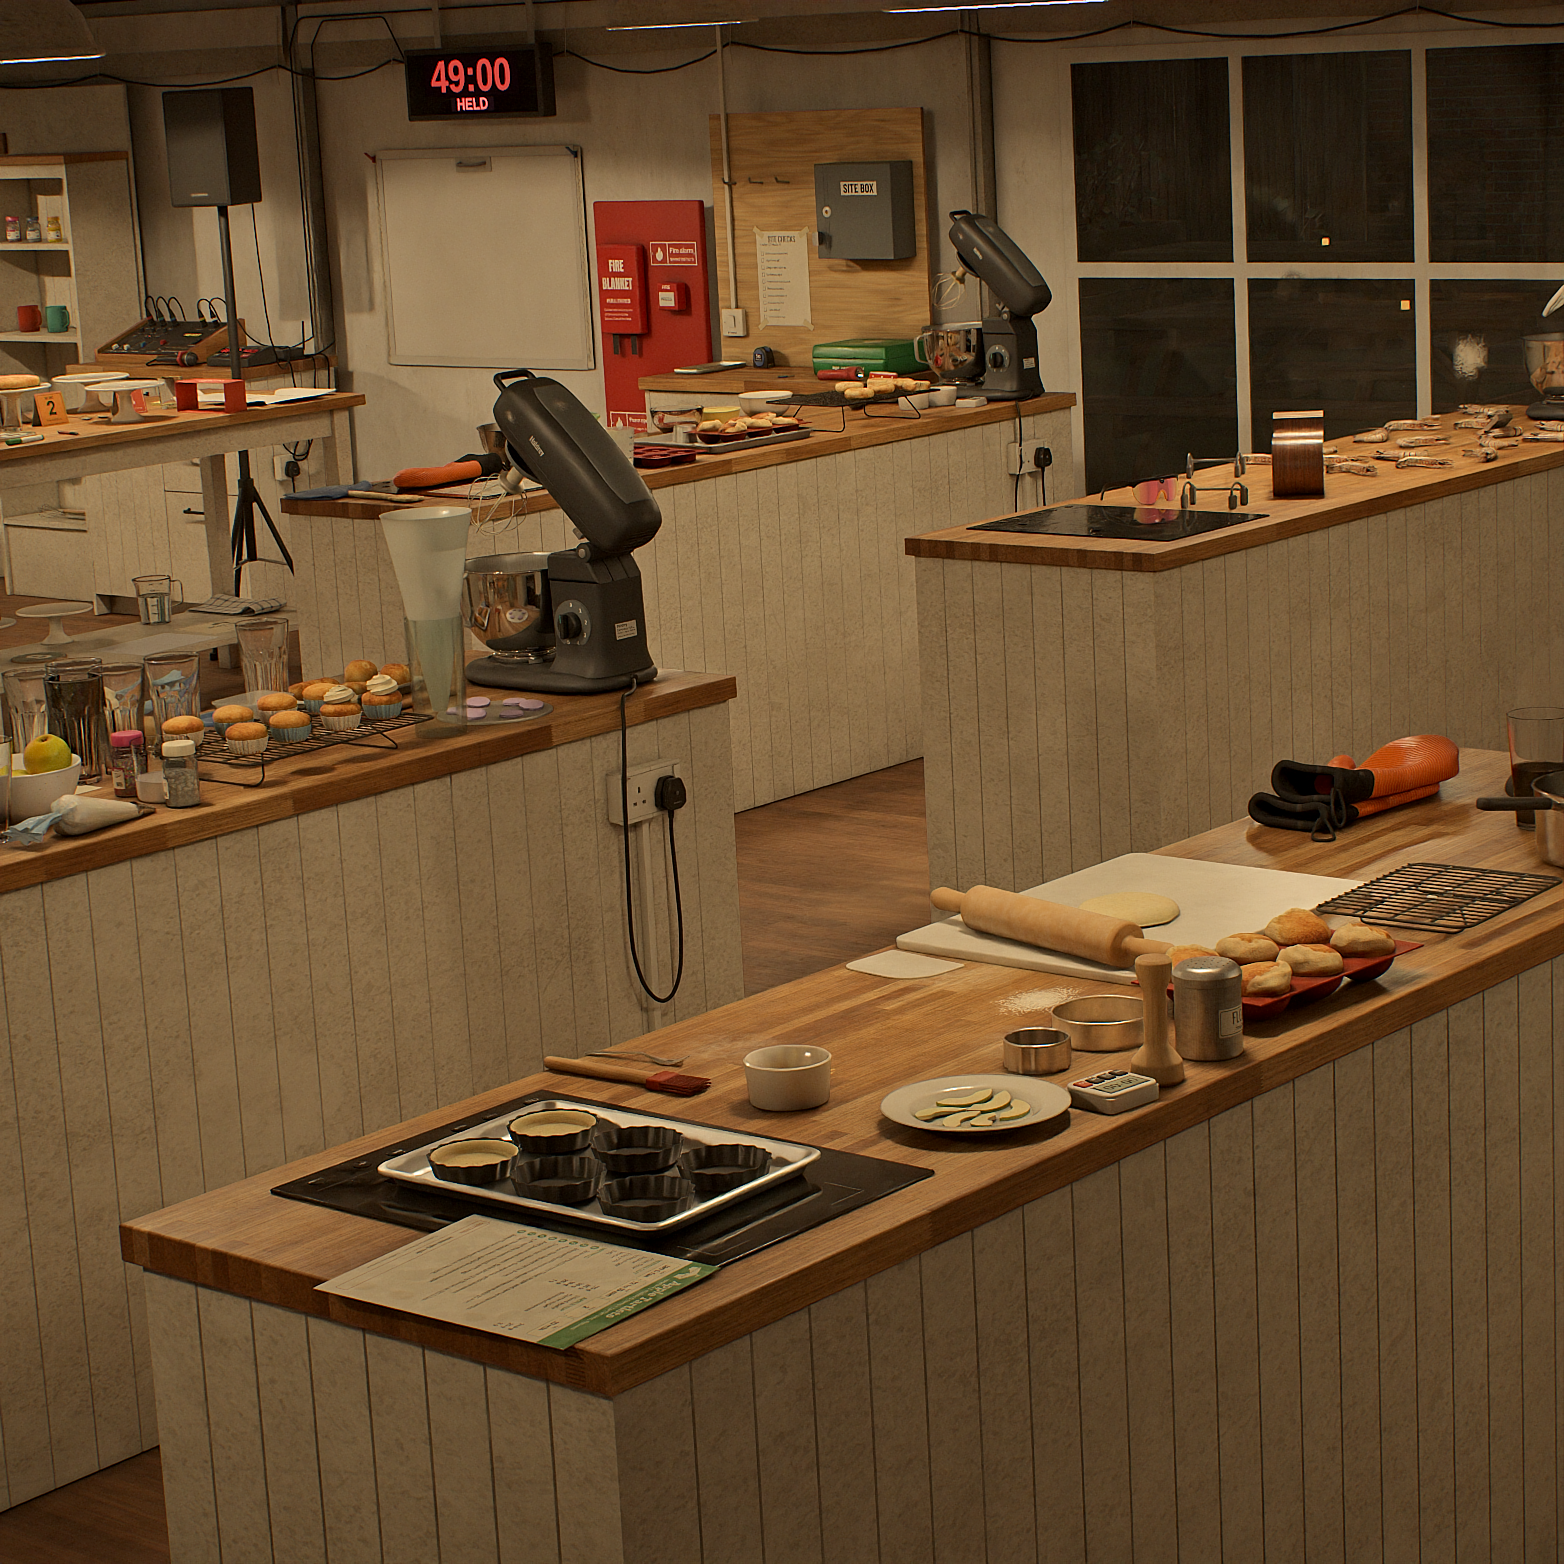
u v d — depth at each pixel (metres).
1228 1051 3.731
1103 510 7.804
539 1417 3.088
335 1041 5.482
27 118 13.688
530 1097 3.723
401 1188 3.450
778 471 9.311
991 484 10.011
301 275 13.038
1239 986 3.733
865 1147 3.510
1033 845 7.541
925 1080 3.656
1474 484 8.127
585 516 5.929
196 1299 3.369
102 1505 5.087
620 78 11.853
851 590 9.585
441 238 12.515
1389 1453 4.037
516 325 12.366
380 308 12.802
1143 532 7.449
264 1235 3.348
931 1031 3.898
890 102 11.154
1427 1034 4.012
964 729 7.601
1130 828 7.370
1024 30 10.689
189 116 11.861
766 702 9.363
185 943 5.235
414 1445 3.204
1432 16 9.886
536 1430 3.094
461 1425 3.157
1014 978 4.092
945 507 9.862
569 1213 3.295
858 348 10.999
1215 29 10.341
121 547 13.056
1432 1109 4.037
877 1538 3.327
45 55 5.024
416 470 8.835
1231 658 7.456
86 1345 5.168
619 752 5.907
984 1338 3.423
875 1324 3.290
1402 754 4.885
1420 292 10.068
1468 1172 4.114
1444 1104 4.056
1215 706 7.427
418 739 5.687
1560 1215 4.296
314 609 8.860
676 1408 3.087
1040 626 7.418
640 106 11.822
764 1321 3.148
